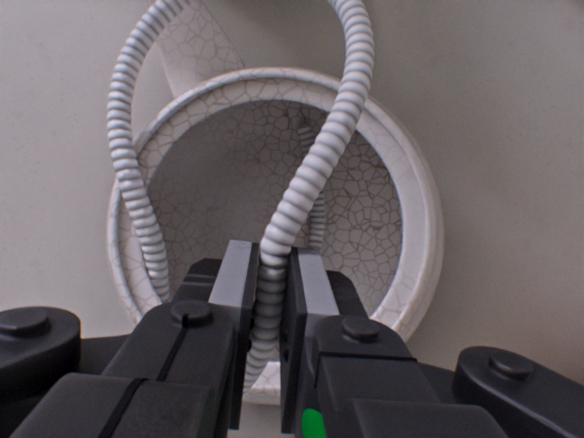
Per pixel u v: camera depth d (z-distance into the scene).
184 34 0.153
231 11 0.212
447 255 0.210
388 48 0.215
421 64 0.215
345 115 0.092
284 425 0.071
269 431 0.203
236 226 0.201
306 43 0.213
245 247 0.093
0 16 0.208
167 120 0.130
